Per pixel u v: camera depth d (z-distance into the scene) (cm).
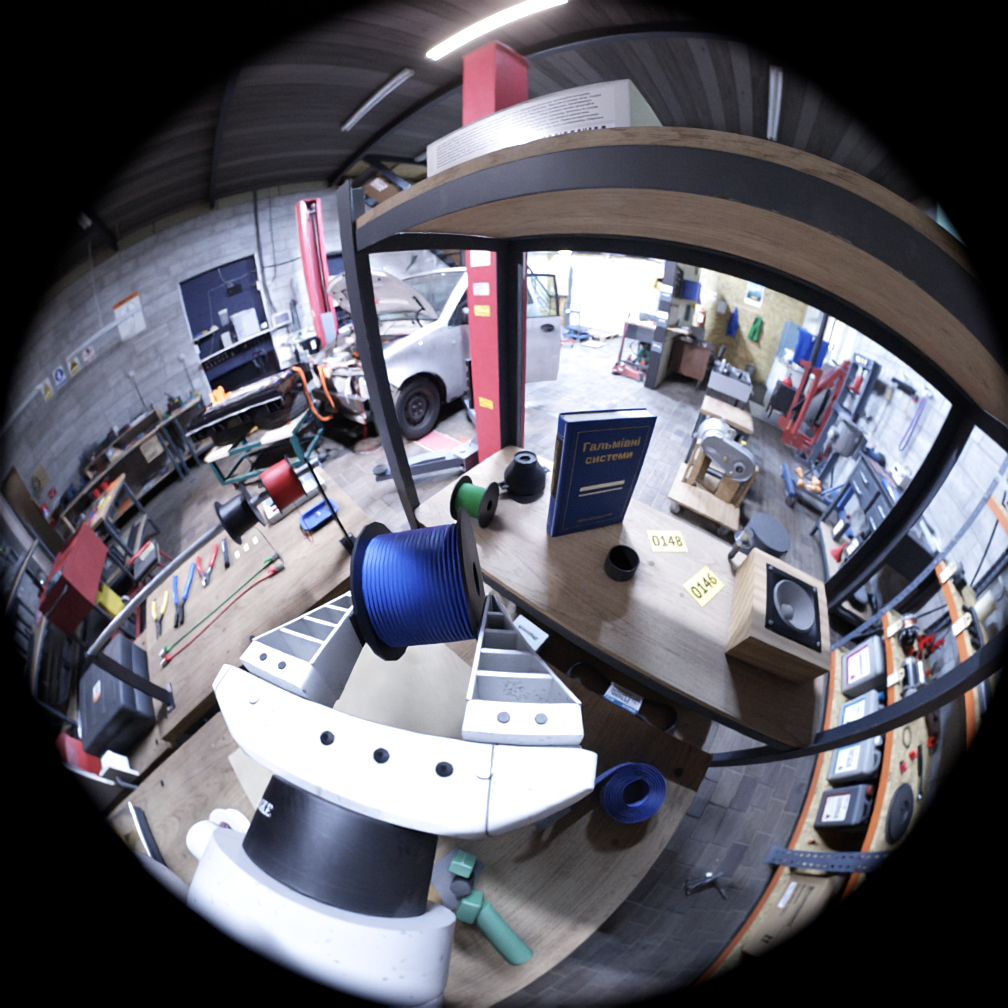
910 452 76.5
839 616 105.5
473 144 12.1
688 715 55.1
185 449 245.5
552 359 285.4
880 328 12.4
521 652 10.7
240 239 171.7
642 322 387.4
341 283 192.0
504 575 46.7
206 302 189.5
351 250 23.2
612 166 8.1
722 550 48.8
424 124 131.1
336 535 61.4
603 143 7.2
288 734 5.3
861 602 85.9
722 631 36.5
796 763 54.5
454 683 39.1
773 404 323.3
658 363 342.3
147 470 196.9
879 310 9.4
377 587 13.3
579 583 45.3
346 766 5.0
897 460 93.2
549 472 67.3
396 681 38.5
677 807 21.6
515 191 11.9
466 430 268.6
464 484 52.9
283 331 311.1
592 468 43.4
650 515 56.6
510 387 65.8
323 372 226.4
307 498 70.2
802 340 262.0
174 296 138.9
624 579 44.7
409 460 198.4
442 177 13.2
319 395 245.7
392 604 13.1
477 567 19.0
